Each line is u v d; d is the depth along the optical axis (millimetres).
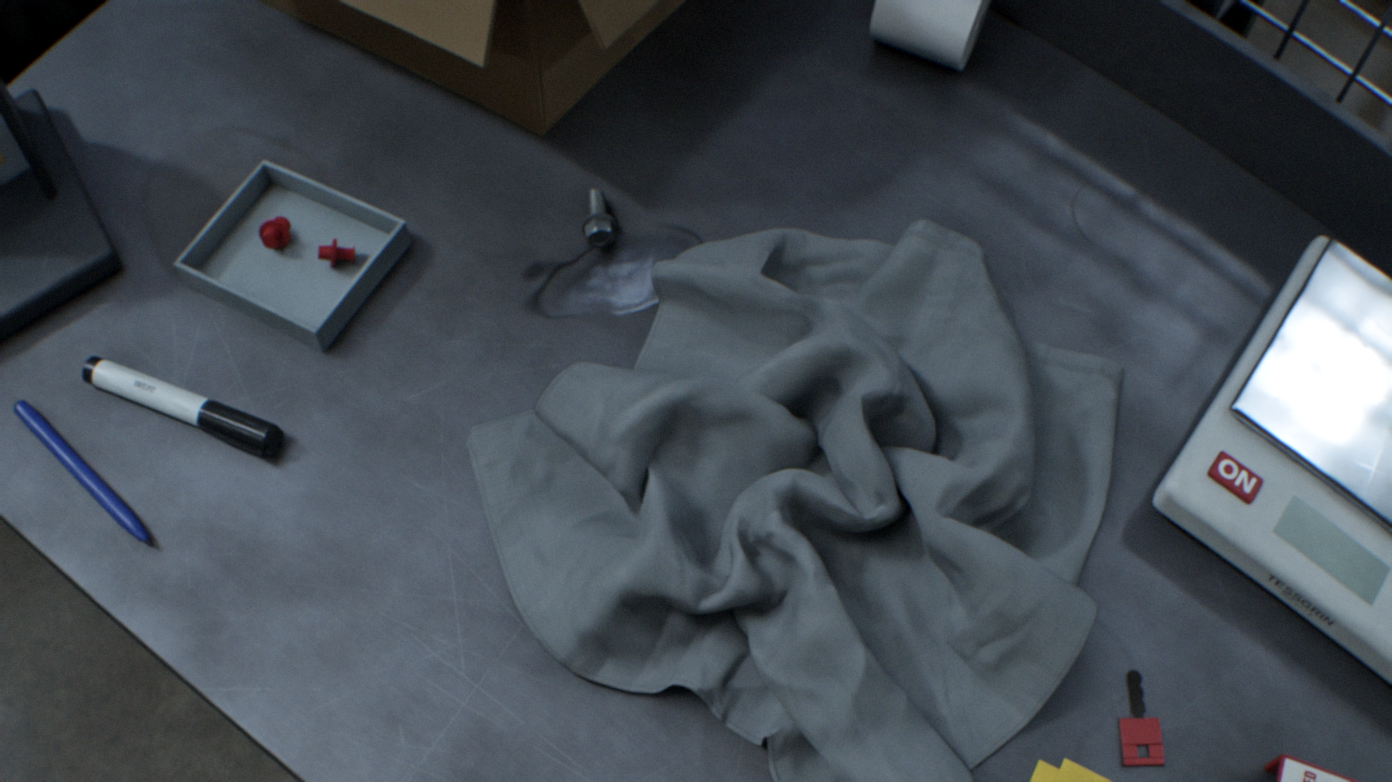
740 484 710
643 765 687
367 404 738
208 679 698
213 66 807
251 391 741
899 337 740
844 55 806
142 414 738
